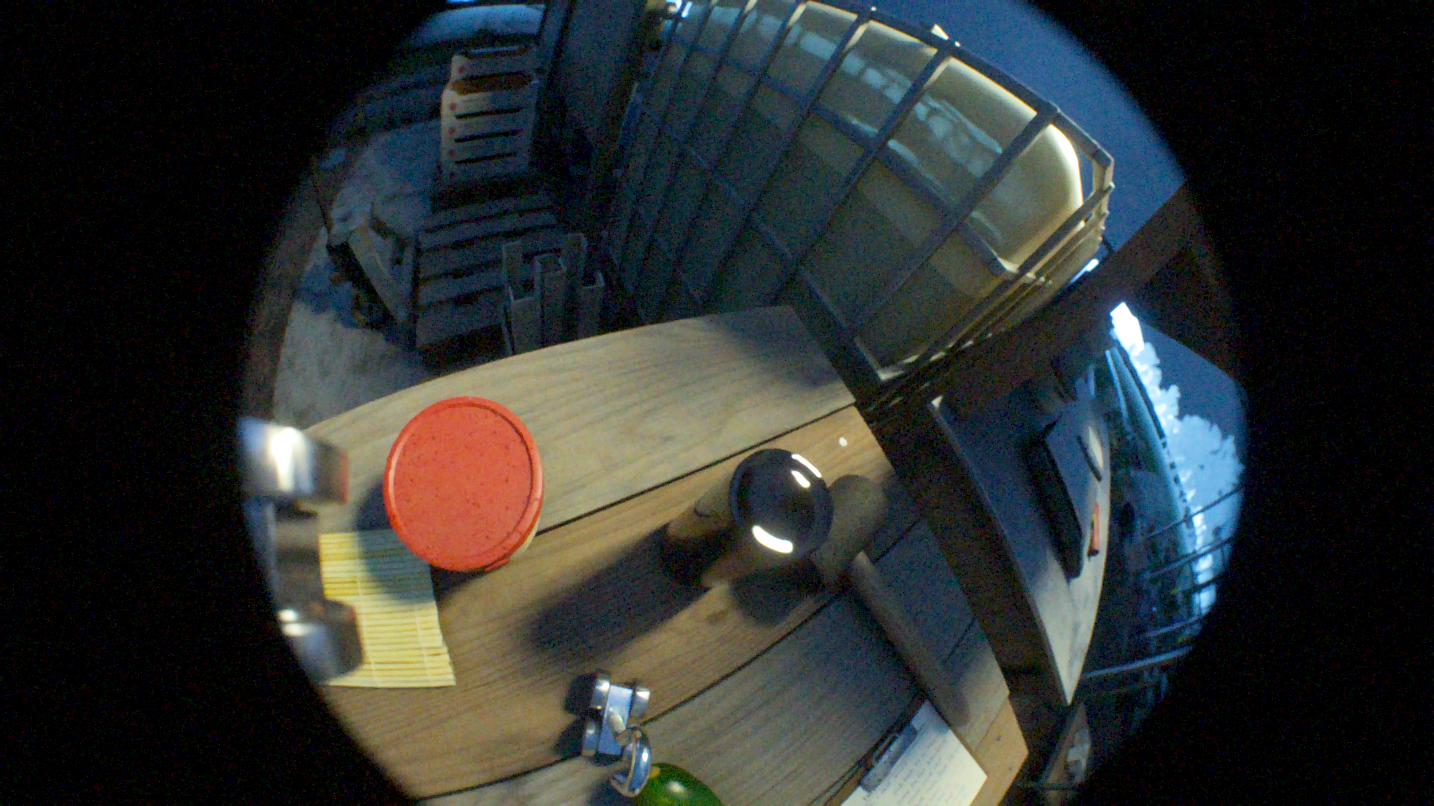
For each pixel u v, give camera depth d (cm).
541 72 194.2
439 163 118.8
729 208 62.2
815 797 19.1
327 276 80.8
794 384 40.5
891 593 27.9
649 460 29.6
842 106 37.3
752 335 41.7
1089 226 32.7
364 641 12.1
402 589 15.7
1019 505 41.1
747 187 56.9
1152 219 15.5
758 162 52.8
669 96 60.7
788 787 19.2
